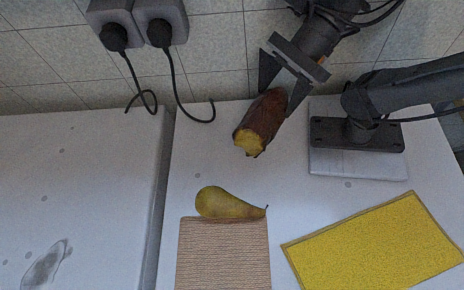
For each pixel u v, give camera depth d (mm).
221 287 450
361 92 431
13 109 736
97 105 731
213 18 507
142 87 673
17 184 577
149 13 446
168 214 522
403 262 448
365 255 458
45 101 710
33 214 541
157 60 596
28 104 719
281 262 466
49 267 488
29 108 734
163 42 463
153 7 438
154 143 604
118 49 474
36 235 519
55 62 592
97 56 581
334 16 370
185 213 521
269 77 485
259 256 470
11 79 635
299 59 397
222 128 611
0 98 694
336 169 526
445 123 852
